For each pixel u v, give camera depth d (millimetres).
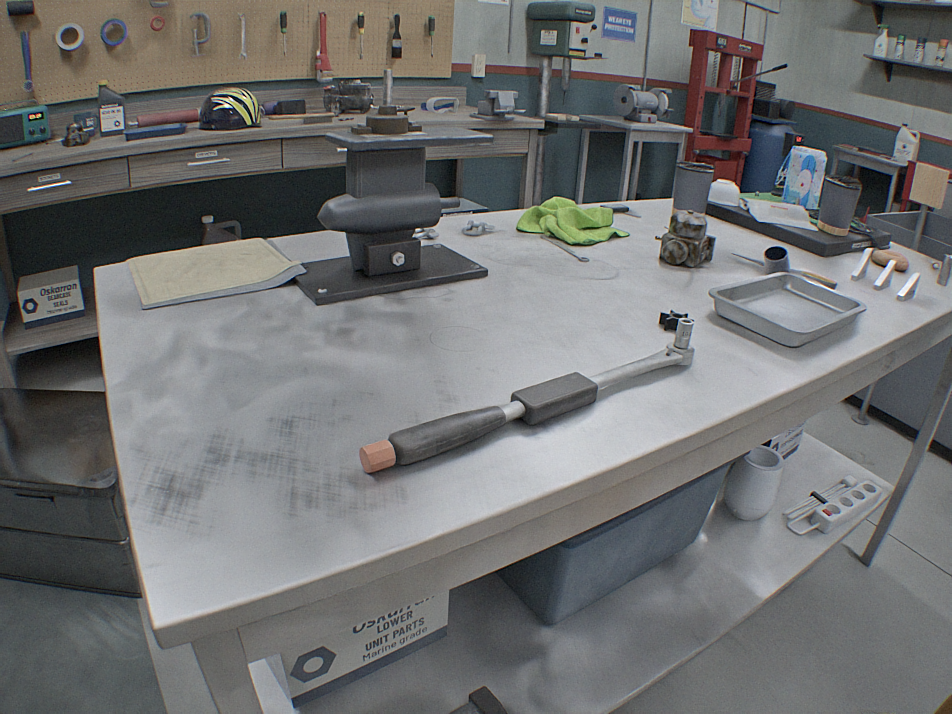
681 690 1231
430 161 3314
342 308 785
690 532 1257
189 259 927
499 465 512
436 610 1017
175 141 1974
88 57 2180
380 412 574
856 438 2165
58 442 1316
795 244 1219
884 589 1469
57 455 1272
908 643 1293
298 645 444
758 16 4157
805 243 1198
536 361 682
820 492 1449
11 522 1244
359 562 408
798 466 1570
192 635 356
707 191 1300
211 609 359
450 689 967
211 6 2367
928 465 2004
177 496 449
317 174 3013
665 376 666
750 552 1277
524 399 566
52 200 1832
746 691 1217
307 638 446
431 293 844
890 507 1475
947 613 1367
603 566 1082
